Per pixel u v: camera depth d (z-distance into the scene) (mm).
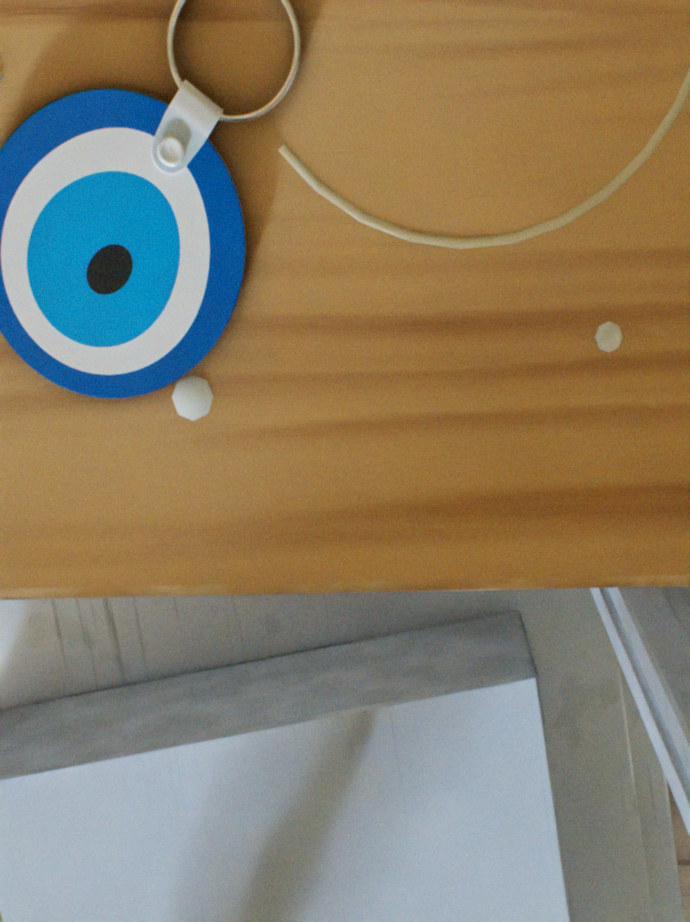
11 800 989
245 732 985
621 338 448
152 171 436
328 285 445
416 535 455
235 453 452
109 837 993
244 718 999
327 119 439
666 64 438
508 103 439
